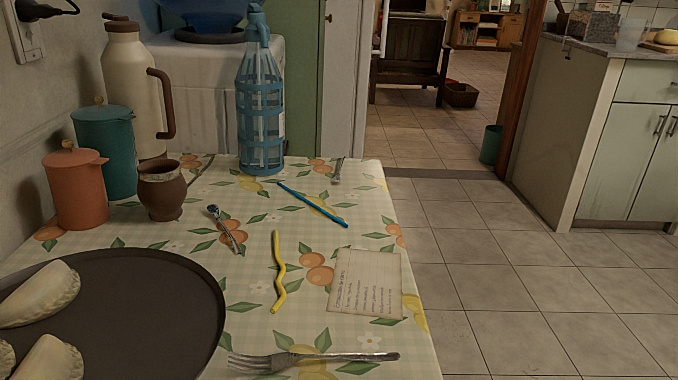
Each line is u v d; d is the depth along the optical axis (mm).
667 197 2172
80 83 870
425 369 498
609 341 1583
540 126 2434
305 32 1282
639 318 1701
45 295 542
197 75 982
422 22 3932
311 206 825
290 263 664
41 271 563
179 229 732
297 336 533
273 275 636
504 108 3207
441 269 1920
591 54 1992
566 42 2127
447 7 7091
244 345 517
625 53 1818
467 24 7671
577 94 2091
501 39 7511
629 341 1588
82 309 551
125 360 484
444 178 2779
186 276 618
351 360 505
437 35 4032
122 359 485
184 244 694
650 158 2079
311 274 642
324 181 924
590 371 1457
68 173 667
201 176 917
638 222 2297
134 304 563
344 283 626
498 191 2649
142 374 469
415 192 2582
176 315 549
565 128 2185
